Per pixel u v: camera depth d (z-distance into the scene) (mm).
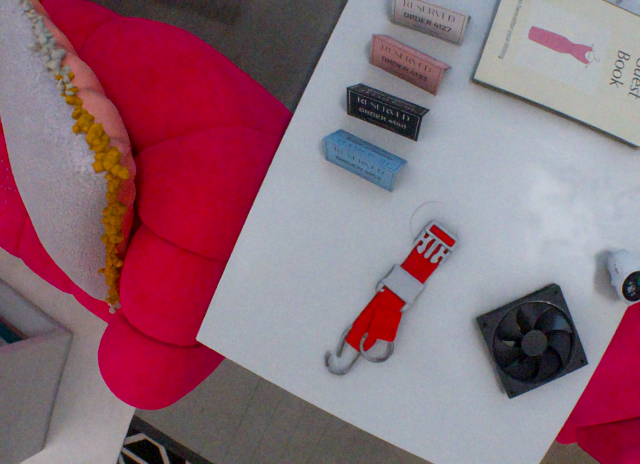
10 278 1735
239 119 903
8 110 727
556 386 653
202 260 913
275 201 727
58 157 650
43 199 724
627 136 605
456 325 680
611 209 633
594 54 610
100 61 884
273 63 1501
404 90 686
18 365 1407
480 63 643
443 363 685
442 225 681
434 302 686
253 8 1510
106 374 946
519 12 629
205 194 846
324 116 710
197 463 1584
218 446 1571
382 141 695
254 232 735
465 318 677
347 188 706
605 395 897
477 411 676
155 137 872
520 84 633
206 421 1577
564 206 647
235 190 868
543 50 625
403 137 689
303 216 720
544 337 633
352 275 708
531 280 658
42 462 1742
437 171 681
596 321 640
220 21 1533
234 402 1554
